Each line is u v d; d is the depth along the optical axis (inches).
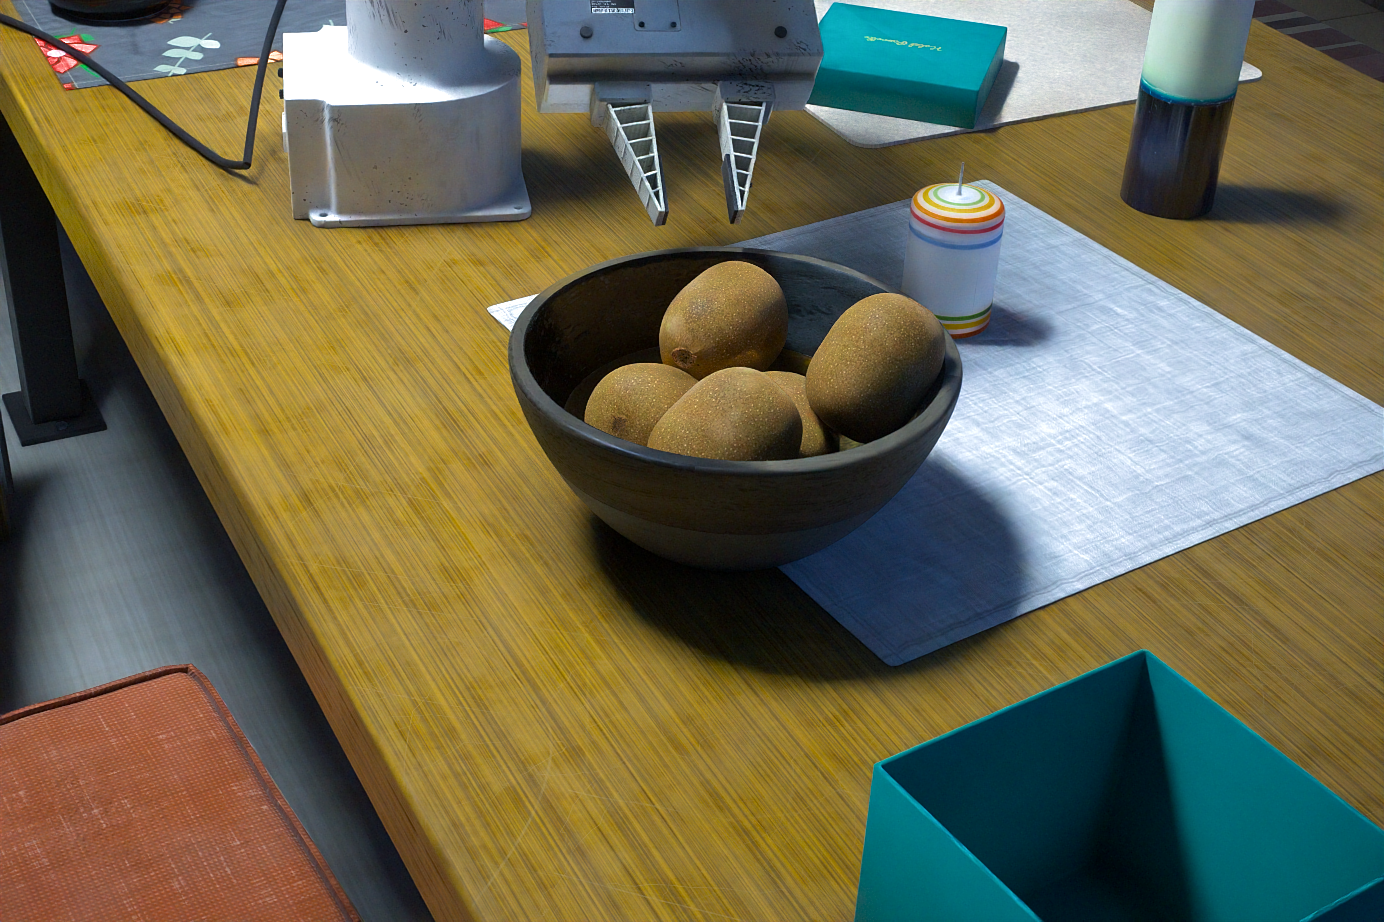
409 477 36.49
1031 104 52.83
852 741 30.80
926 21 54.65
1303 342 42.49
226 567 83.54
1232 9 44.63
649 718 31.04
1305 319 43.38
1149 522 36.29
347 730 31.91
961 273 40.81
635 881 28.03
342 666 31.79
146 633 79.52
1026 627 33.48
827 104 51.95
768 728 30.97
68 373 91.10
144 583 82.32
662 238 45.30
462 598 33.45
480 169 45.36
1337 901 22.84
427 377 39.56
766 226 46.08
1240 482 37.58
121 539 84.88
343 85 44.44
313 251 43.96
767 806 29.46
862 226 46.23
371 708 30.94
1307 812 24.84
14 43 53.47
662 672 32.02
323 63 45.48
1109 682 26.53
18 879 42.01
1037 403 39.73
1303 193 49.03
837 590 34.07
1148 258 45.57
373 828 70.71
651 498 31.46
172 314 41.26
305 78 44.68
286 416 38.08
